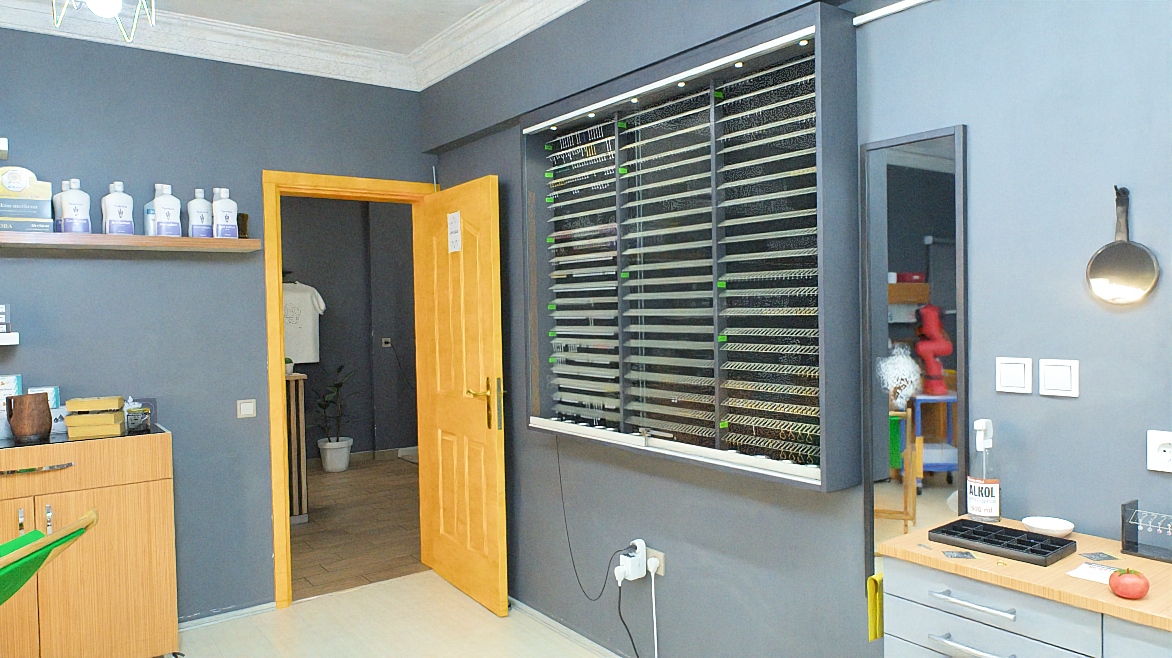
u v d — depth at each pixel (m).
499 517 3.634
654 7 2.725
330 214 7.329
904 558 1.668
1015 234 1.875
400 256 7.737
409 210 7.788
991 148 1.913
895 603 1.702
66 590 2.990
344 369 7.418
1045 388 1.822
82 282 3.346
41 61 3.255
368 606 3.827
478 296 3.737
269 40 3.709
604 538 3.206
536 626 3.548
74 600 3.005
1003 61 1.884
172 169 3.543
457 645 3.365
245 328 3.731
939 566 1.606
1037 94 1.825
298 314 6.982
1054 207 1.804
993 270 1.919
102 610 3.059
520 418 3.699
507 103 3.522
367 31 3.708
